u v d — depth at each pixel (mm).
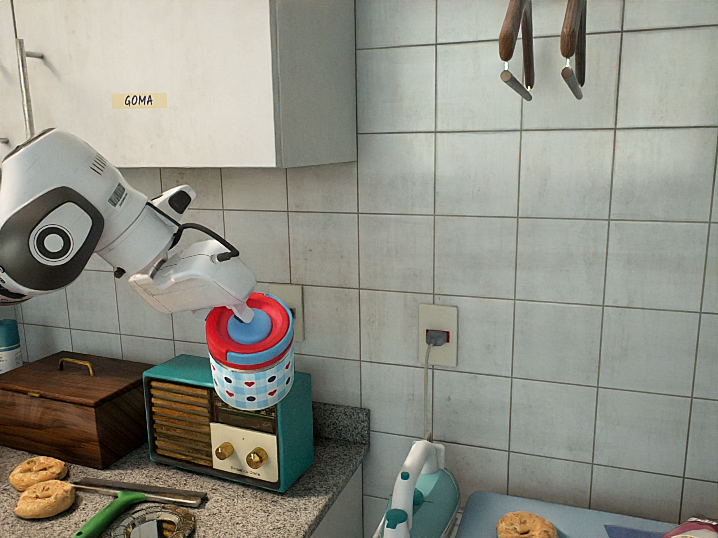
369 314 1223
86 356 1389
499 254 1113
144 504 1061
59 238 621
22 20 962
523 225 1089
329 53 1016
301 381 1103
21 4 957
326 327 1262
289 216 1240
